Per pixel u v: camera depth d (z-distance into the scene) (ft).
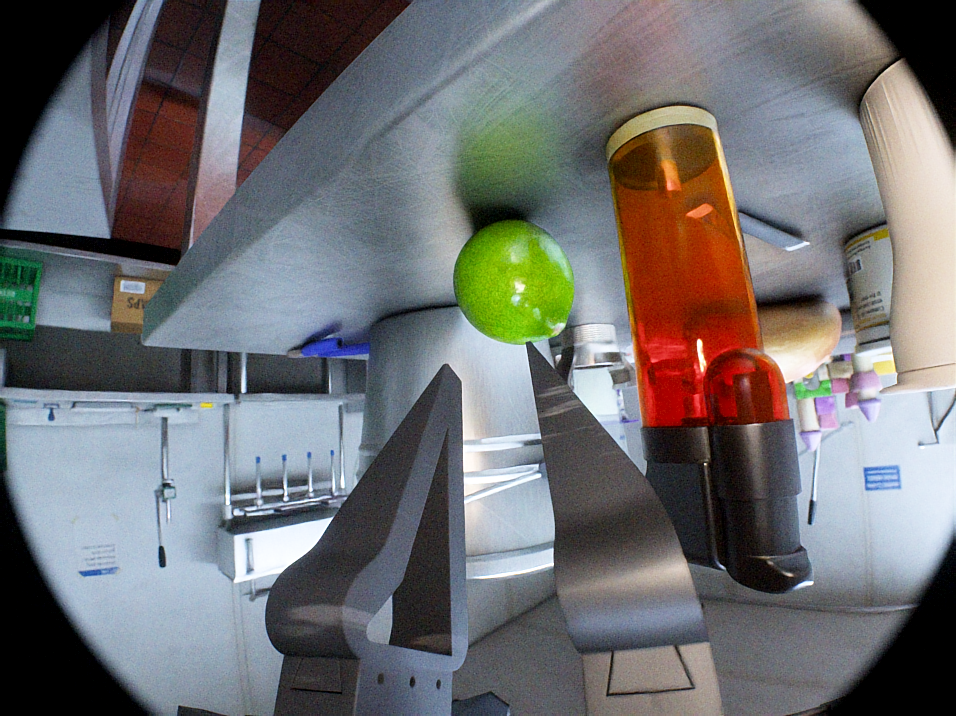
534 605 14.059
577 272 0.918
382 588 0.275
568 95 0.394
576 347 1.482
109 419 6.650
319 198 0.545
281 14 3.016
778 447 0.317
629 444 15.639
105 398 5.196
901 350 0.355
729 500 0.336
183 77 3.454
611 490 0.255
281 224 0.604
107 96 1.489
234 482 8.136
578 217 0.657
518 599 13.538
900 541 9.991
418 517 0.329
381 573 0.277
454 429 0.411
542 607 13.937
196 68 3.385
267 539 7.289
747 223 0.663
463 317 1.091
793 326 1.225
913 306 0.333
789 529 0.311
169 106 3.768
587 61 0.353
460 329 1.081
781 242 0.747
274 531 7.408
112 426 6.756
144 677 6.147
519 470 1.006
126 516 6.655
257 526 7.588
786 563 0.300
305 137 0.538
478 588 12.369
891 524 10.226
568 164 0.512
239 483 8.203
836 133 0.454
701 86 0.385
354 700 0.228
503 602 13.020
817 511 11.558
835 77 0.362
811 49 0.330
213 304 0.942
